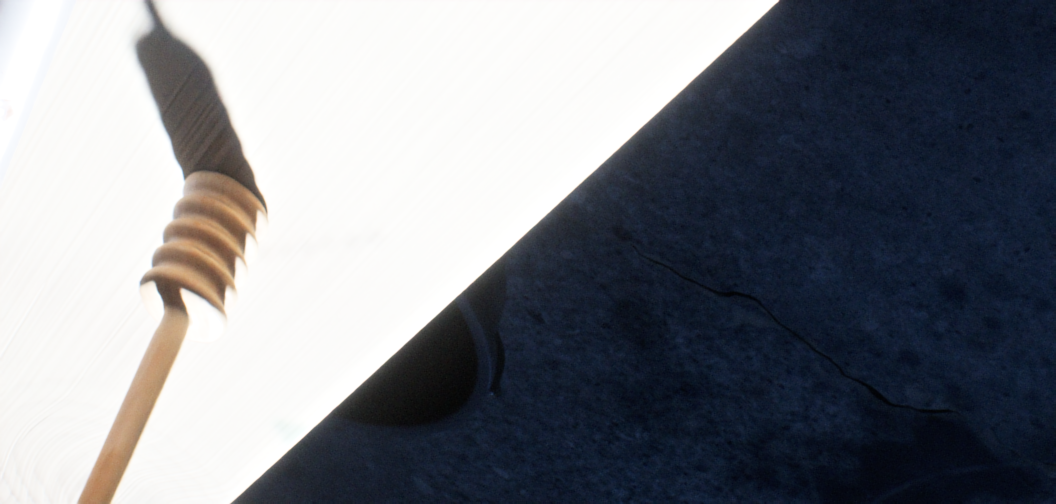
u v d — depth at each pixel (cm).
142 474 57.3
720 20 36.7
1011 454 208.9
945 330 198.7
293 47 41.5
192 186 45.5
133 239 48.7
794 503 229.0
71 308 52.1
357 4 39.8
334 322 48.1
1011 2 166.7
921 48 173.8
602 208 203.9
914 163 183.9
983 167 181.2
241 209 45.3
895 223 190.4
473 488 251.2
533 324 222.1
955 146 180.5
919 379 205.5
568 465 239.8
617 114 39.4
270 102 43.0
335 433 253.7
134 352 52.5
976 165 181.3
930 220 188.4
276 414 52.2
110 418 55.6
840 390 211.3
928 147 181.8
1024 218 183.9
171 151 45.6
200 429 54.2
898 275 195.4
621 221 204.3
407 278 45.8
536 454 240.6
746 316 208.0
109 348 52.9
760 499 230.8
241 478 55.3
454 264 44.8
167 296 44.2
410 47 40.2
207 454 55.0
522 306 220.4
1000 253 188.2
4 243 51.1
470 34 39.3
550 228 209.1
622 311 214.8
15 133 44.9
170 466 56.3
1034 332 194.3
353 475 259.6
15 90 43.1
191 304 44.1
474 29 39.2
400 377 183.1
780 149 188.8
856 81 179.2
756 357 212.3
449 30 39.4
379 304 46.9
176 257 44.3
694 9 36.7
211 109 43.9
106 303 51.3
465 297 162.3
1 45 41.9
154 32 42.7
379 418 181.1
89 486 41.9
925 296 196.2
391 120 42.0
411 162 42.8
